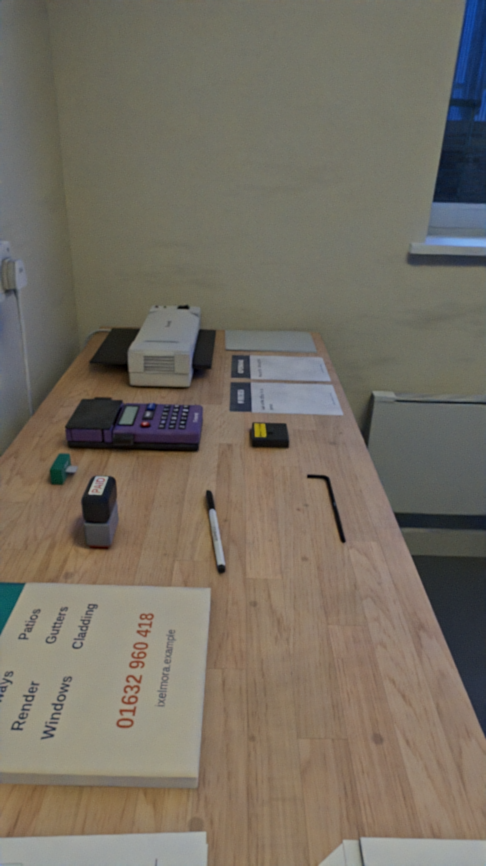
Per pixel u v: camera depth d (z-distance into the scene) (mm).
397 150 1384
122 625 578
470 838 423
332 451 948
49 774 443
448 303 1547
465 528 1869
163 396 1130
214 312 1563
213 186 1423
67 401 1096
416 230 1465
